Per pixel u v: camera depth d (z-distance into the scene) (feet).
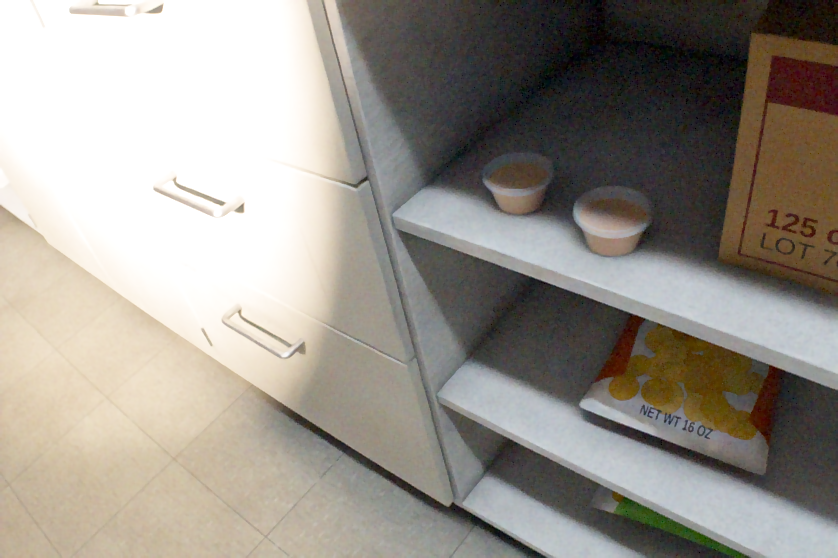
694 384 2.163
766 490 2.048
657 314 1.548
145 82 2.326
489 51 2.119
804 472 2.063
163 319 4.569
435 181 2.092
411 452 3.029
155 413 4.574
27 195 5.175
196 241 3.055
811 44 1.126
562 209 1.872
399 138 1.909
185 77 2.108
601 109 2.264
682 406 2.149
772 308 1.459
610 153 2.046
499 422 2.467
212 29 1.823
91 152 3.268
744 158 1.372
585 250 1.724
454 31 1.937
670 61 2.470
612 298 1.615
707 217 1.738
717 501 2.060
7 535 3.947
